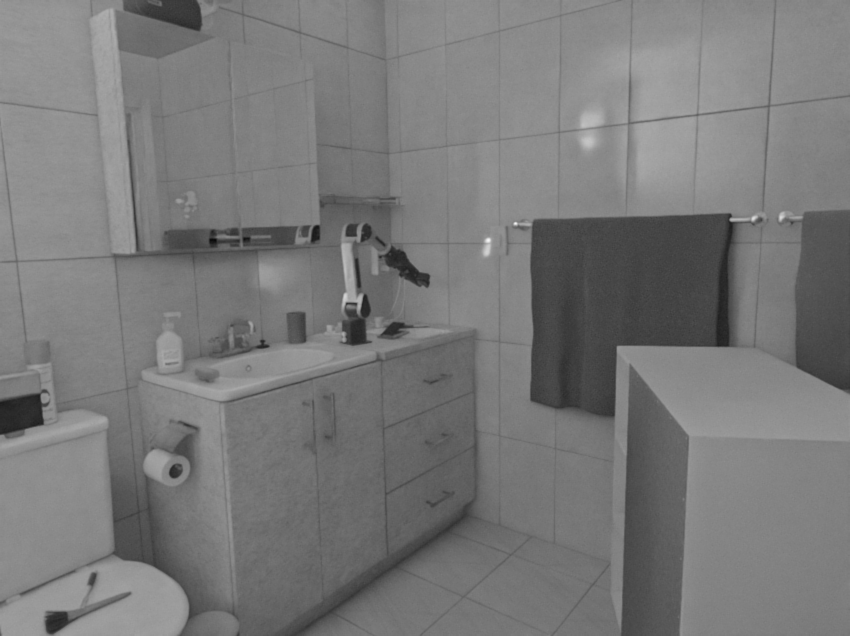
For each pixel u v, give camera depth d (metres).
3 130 1.508
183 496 1.729
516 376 2.395
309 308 2.359
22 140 1.542
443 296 2.572
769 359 1.576
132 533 1.852
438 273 2.573
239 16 2.018
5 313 1.540
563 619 1.926
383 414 2.052
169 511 1.795
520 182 2.276
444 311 2.579
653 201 1.982
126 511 1.831
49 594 1.366
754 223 1.735
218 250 2.018
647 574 1.342
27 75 1.540
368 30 2.506
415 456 2.214
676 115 1.904
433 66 2.456
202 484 1.654
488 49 2.290
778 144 1.743
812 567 1.021
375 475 2.041
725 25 1.789
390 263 2.331
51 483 1.476
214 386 1.599
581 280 2.096
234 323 1.980
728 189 1.839
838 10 1.619
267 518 1.683
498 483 2.516
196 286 1.964
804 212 1.660
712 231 1.796
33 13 1.541
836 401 1.198
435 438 2.308
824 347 1.659
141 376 1.807
